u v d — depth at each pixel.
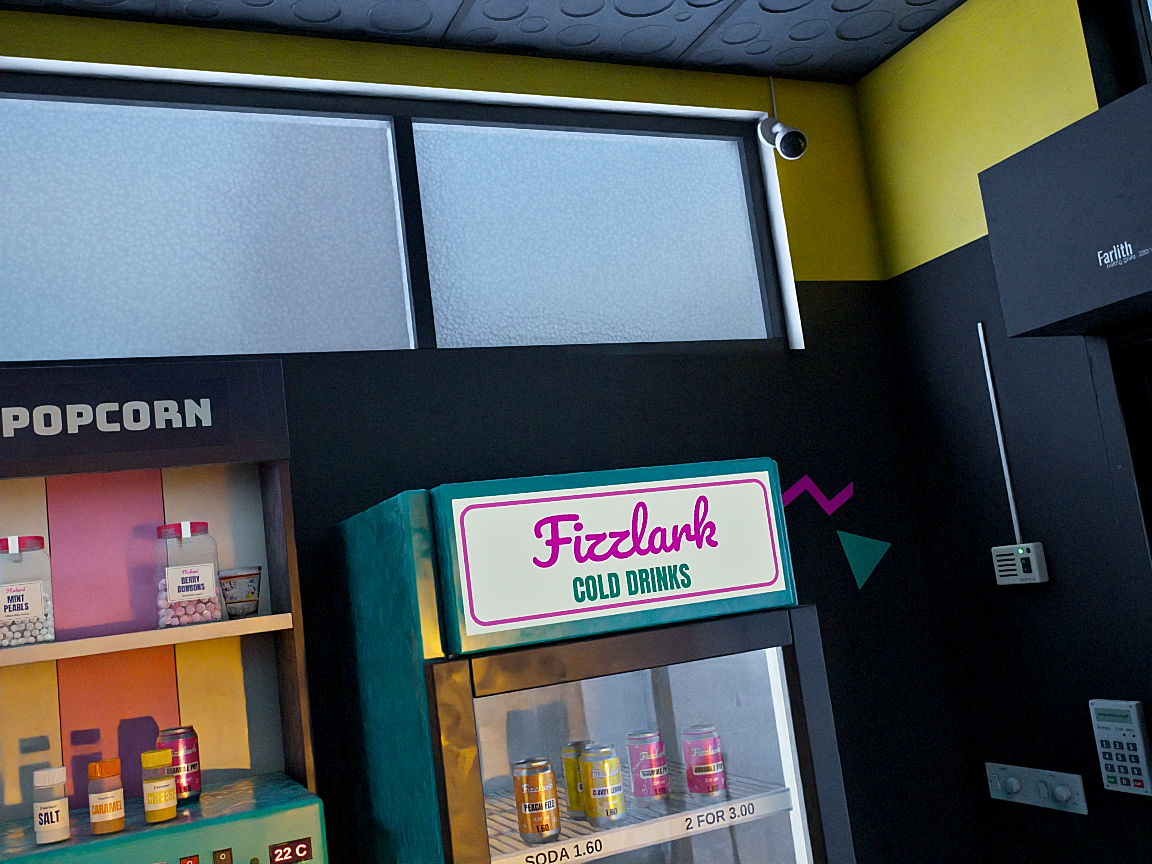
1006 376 2.549
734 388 2.655
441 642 1.611
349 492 2.235
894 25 2.680
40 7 2.139
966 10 2.594
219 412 1.882
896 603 2.736
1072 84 2.334
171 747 1.802
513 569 1.623
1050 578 2.468
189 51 2.263
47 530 1.988
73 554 1.998
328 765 2.125
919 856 2.632
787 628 1.795
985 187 2.184
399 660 1.703
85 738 1.954
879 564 2.736
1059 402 2.415
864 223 2.913
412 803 1.683
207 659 2.058
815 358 2.769
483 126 2.606
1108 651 2.337
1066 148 2.001
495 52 2.548
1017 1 2.454
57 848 1.552
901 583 2.753
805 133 2.886
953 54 2.640
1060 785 2.461
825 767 1.778
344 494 2.230
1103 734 2.331
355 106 2.453
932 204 2.735
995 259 2.171
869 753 2.626
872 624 2.696
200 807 1.744
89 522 2.018
